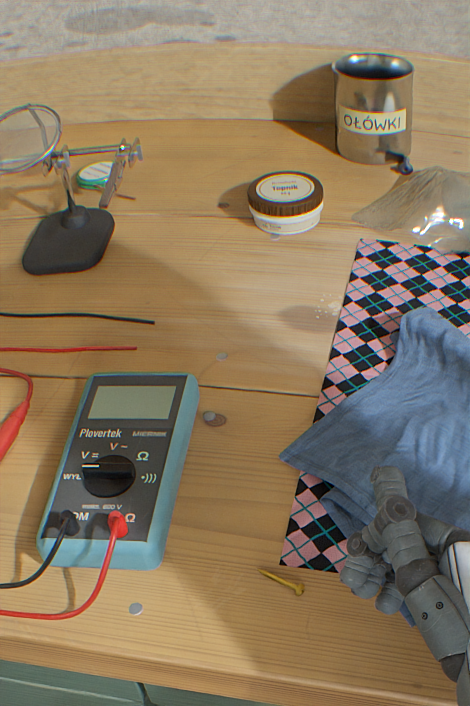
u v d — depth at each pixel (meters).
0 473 0.598
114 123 0.813
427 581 0.441
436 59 0.686
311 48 0.700
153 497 0.547
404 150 0.739
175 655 0.532
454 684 0.518
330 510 0.568
